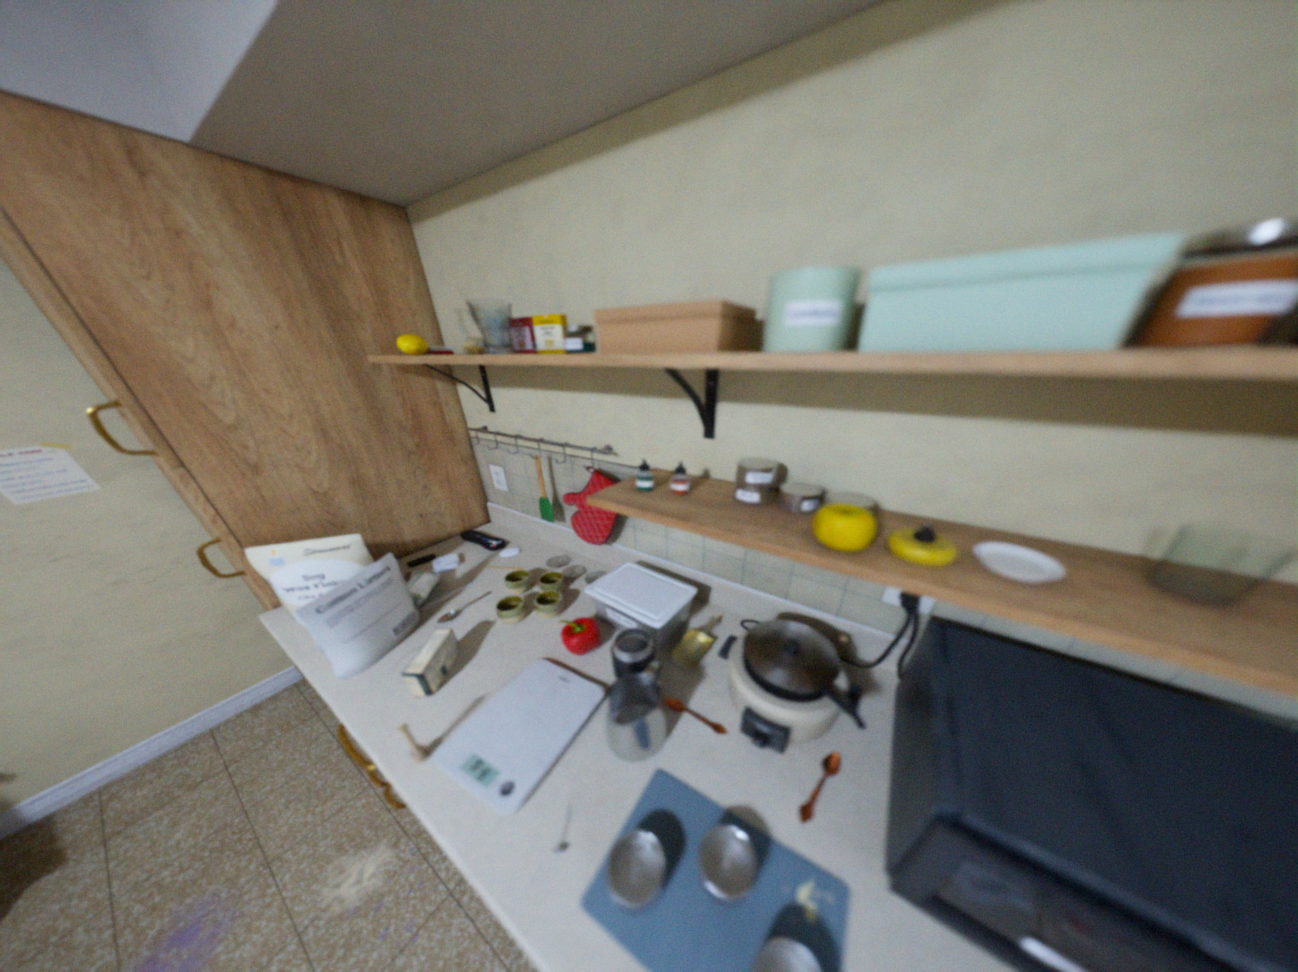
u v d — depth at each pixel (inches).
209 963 31.92
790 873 16.88
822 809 19.29
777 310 16.62
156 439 27.19
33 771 41.22
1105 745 14.98
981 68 14.72
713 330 17.95
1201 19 12.04
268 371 31.04
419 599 34.02
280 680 57.78
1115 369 10.50
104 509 40.78
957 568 17.11
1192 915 10.46
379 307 36.22
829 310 15.69
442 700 25.52
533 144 25.47
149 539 43.89
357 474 38.20
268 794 44.21
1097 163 14.21
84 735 43.53
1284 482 14.99
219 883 36.76
